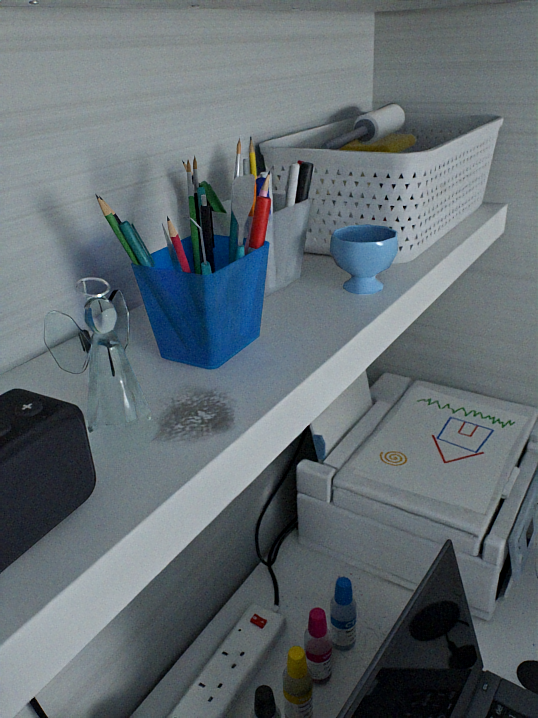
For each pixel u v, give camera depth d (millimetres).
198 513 447
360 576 1047
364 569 1049
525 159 1033
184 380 560
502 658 899
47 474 369
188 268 525
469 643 833
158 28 661
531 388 1190
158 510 406
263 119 857
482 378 1237
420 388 1229
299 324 658
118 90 634
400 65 1078
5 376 581
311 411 574
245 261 600
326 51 960
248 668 870
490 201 1090
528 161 1032
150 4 585
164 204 727
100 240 656
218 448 464
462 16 997
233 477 479
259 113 847
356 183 846
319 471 1020
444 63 1039
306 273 799
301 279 780
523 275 1112
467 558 922
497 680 852
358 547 1035
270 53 839
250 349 610
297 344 615
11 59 529
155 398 533
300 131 945
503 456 1031
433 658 753
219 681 854
